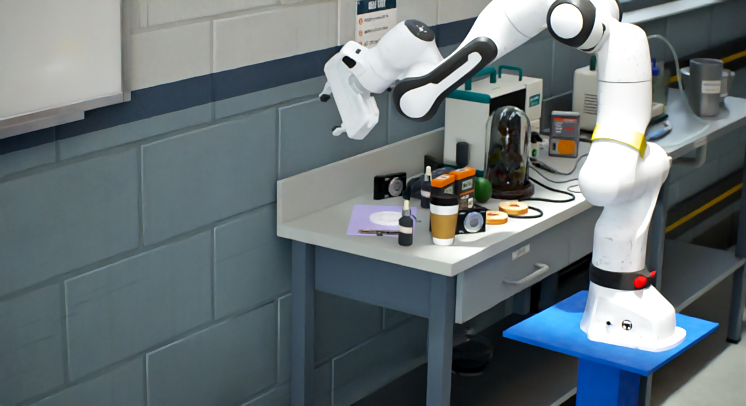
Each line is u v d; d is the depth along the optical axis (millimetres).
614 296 2856
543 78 4233
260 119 3122
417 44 2959
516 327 2932
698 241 5633
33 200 2593
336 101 3118
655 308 2840
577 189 3559
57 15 2545
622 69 2751
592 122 4161
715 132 4270
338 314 3519
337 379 3566
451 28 3735
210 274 3070
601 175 2743
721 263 4745
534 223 3261
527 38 2883
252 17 3036
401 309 3152
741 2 5604
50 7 2527
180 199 2942
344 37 3334
